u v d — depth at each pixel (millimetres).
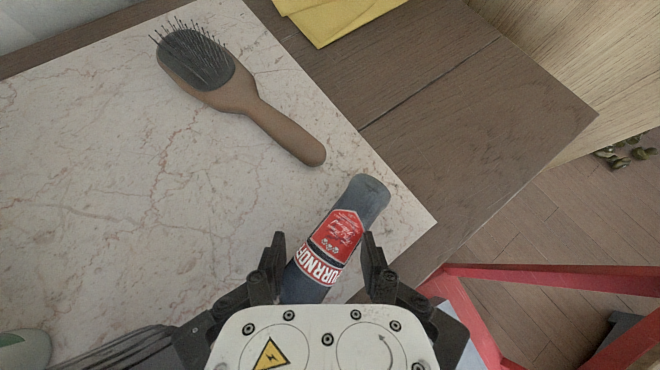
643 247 1259
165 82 264
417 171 250
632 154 1441
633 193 1358
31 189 219
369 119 266
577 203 1318
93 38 281
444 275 1014
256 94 245
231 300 136
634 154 1426
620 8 296
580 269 506
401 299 139
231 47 284
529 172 257
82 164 229
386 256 218
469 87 289
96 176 226
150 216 217
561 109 286
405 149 257
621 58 318
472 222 235
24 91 250
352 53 295
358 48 299
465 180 249
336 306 121
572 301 1153
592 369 290
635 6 286
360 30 308
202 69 233
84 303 193
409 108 274
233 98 241
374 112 270
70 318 189
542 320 1118
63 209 215
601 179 1374
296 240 218
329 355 97
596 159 1415
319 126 257
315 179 237
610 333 1074
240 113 248
